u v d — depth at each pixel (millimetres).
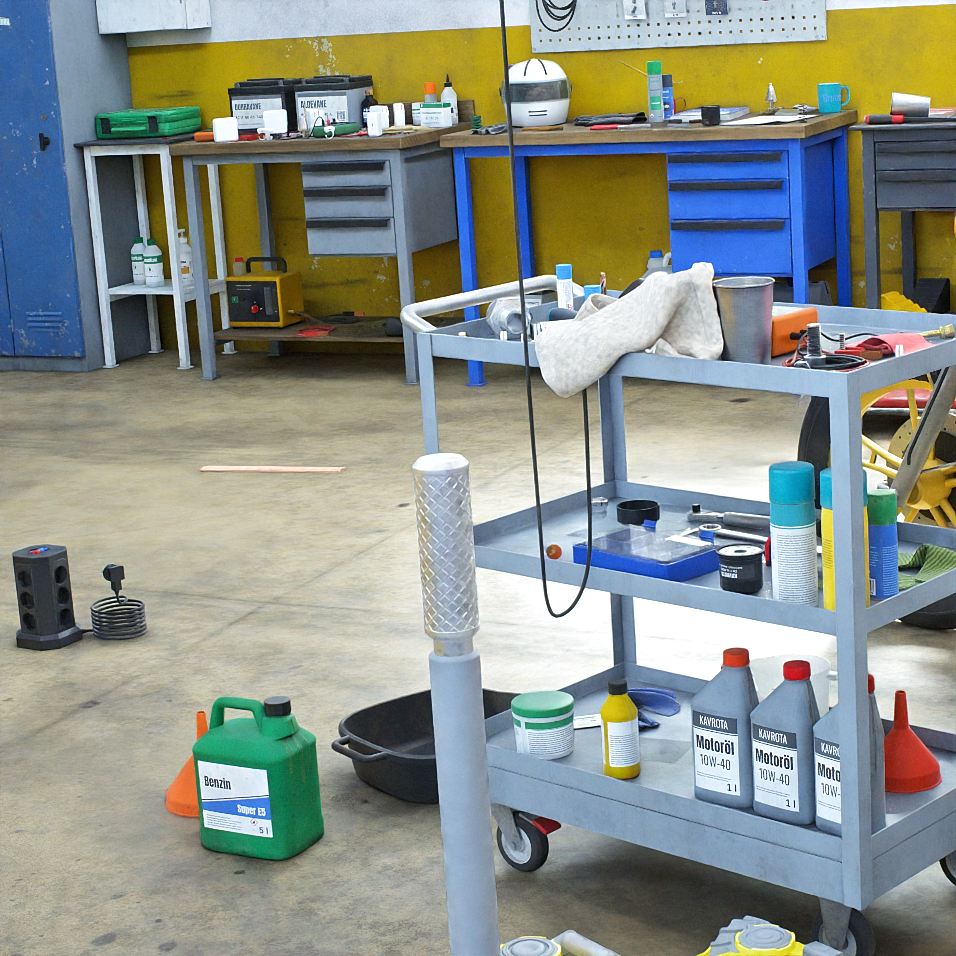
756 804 3207
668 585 3149
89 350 8517
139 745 4274
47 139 8310
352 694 4494
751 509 3582
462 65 8051
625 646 3847
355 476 6440
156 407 7702
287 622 5027
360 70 8237
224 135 7890
